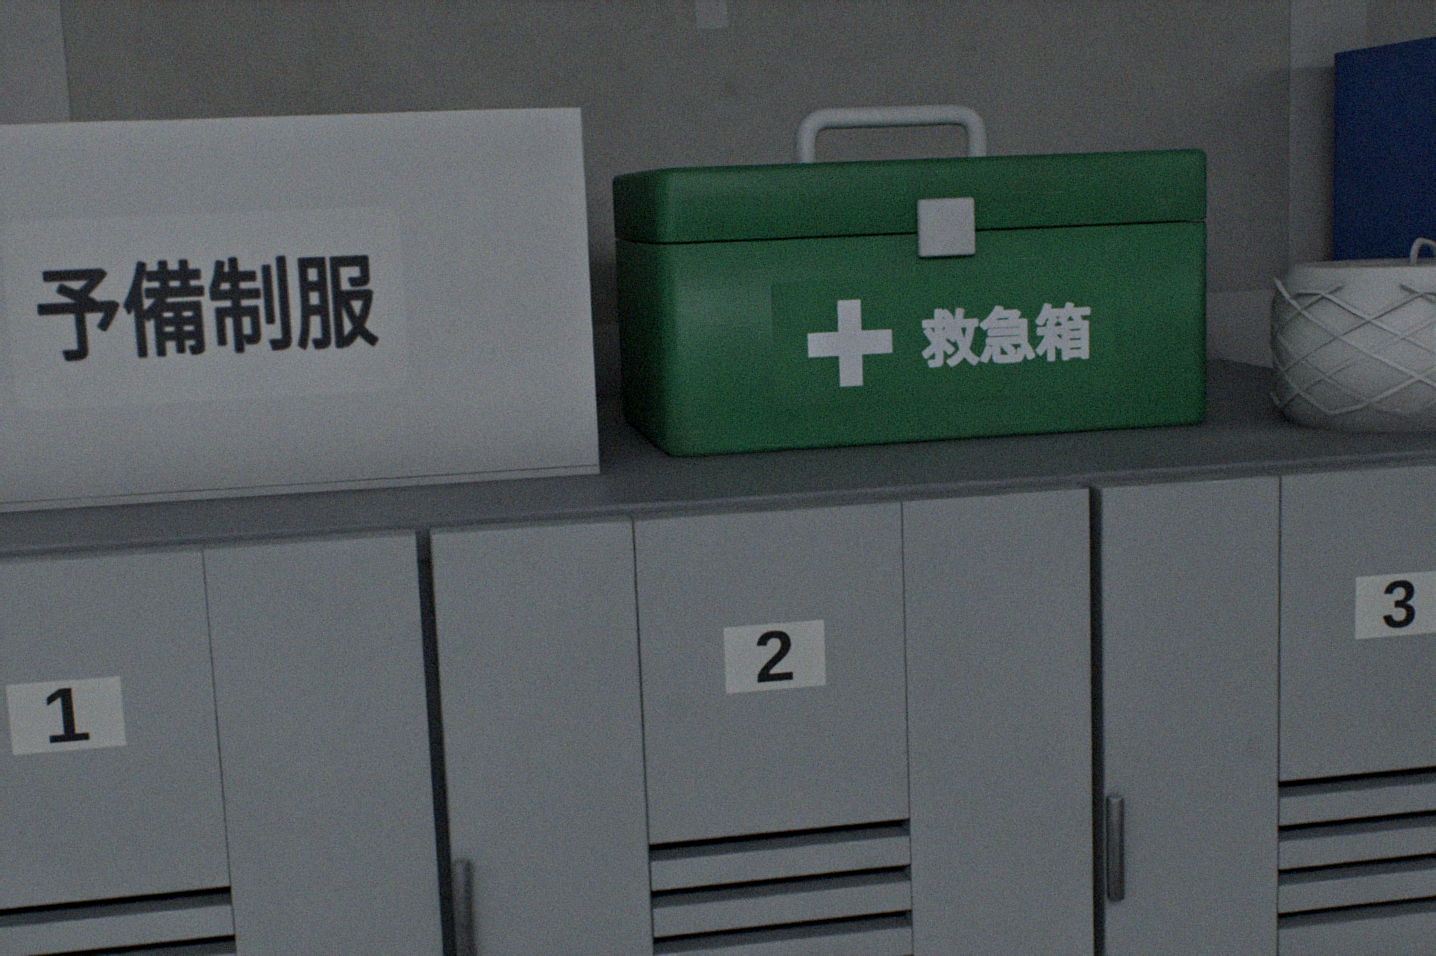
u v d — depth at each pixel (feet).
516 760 2.646
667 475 2.956
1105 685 2.794
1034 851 2.811
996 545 2.730
